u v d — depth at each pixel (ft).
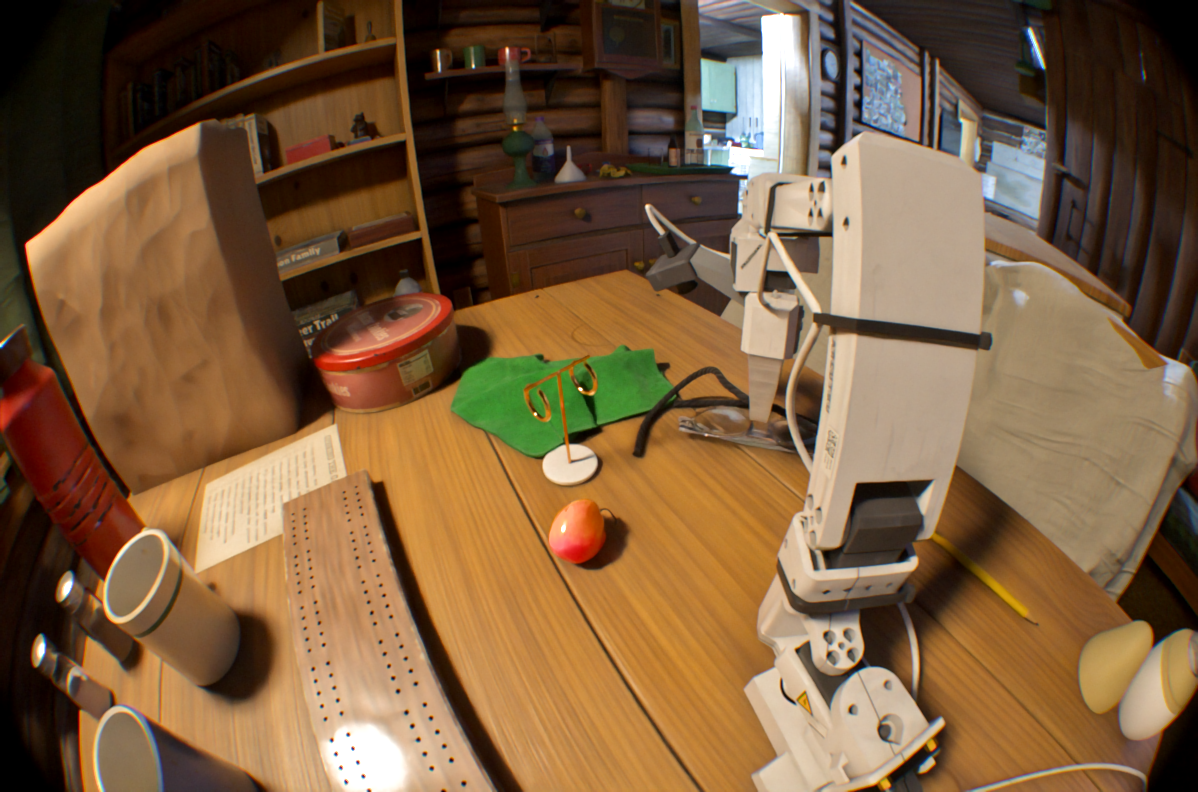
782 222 0.577
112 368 0.775
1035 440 1.406
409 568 0.877
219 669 0.534
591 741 0.566
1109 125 1.592
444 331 1.509
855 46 6.079
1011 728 0.358
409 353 1.375
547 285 4.427
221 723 0.448
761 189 0.695
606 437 1.250
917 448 0.373
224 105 2.337
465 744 0.506
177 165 0.681
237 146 0.993
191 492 1.033
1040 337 1.326
